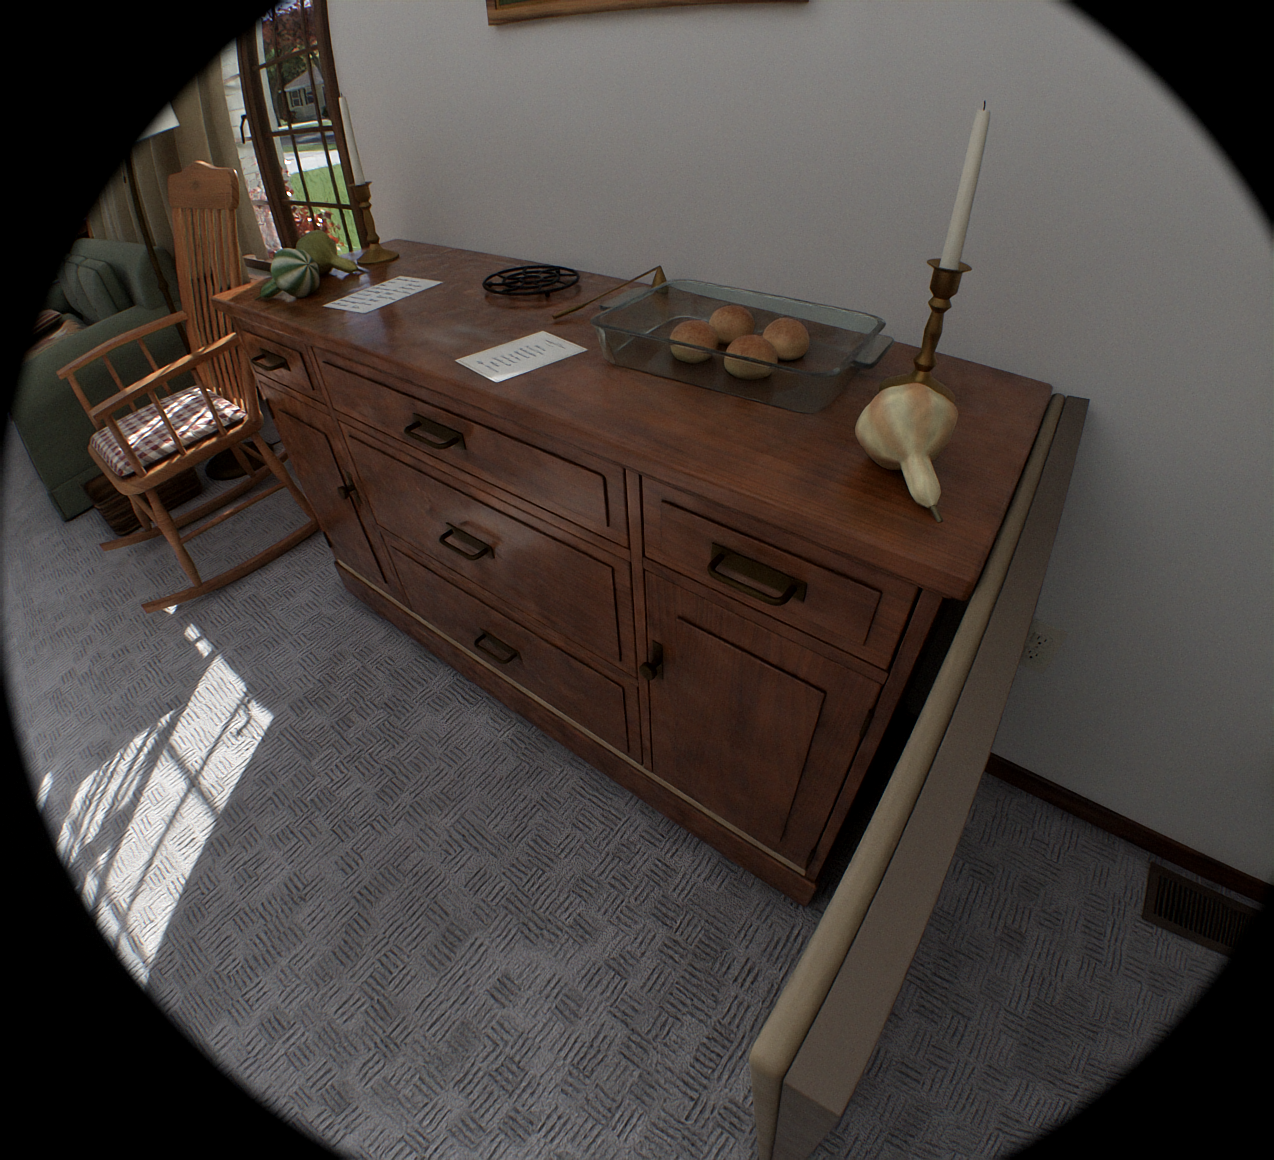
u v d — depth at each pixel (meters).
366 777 1.250
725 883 1.099
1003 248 0.739
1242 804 0.931
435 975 0.964
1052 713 1.093
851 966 0.277
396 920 1.031
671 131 0.905
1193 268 0.618
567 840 1.160
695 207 0.959
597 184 1.038
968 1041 0.882
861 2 0.658
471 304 0.991
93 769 1.209
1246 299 0.596
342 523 1.386
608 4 0.816
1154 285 0.656
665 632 0.832
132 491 1.385
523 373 0.774
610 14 0.840
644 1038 0.903
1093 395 0.771
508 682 1.316
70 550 1.819
